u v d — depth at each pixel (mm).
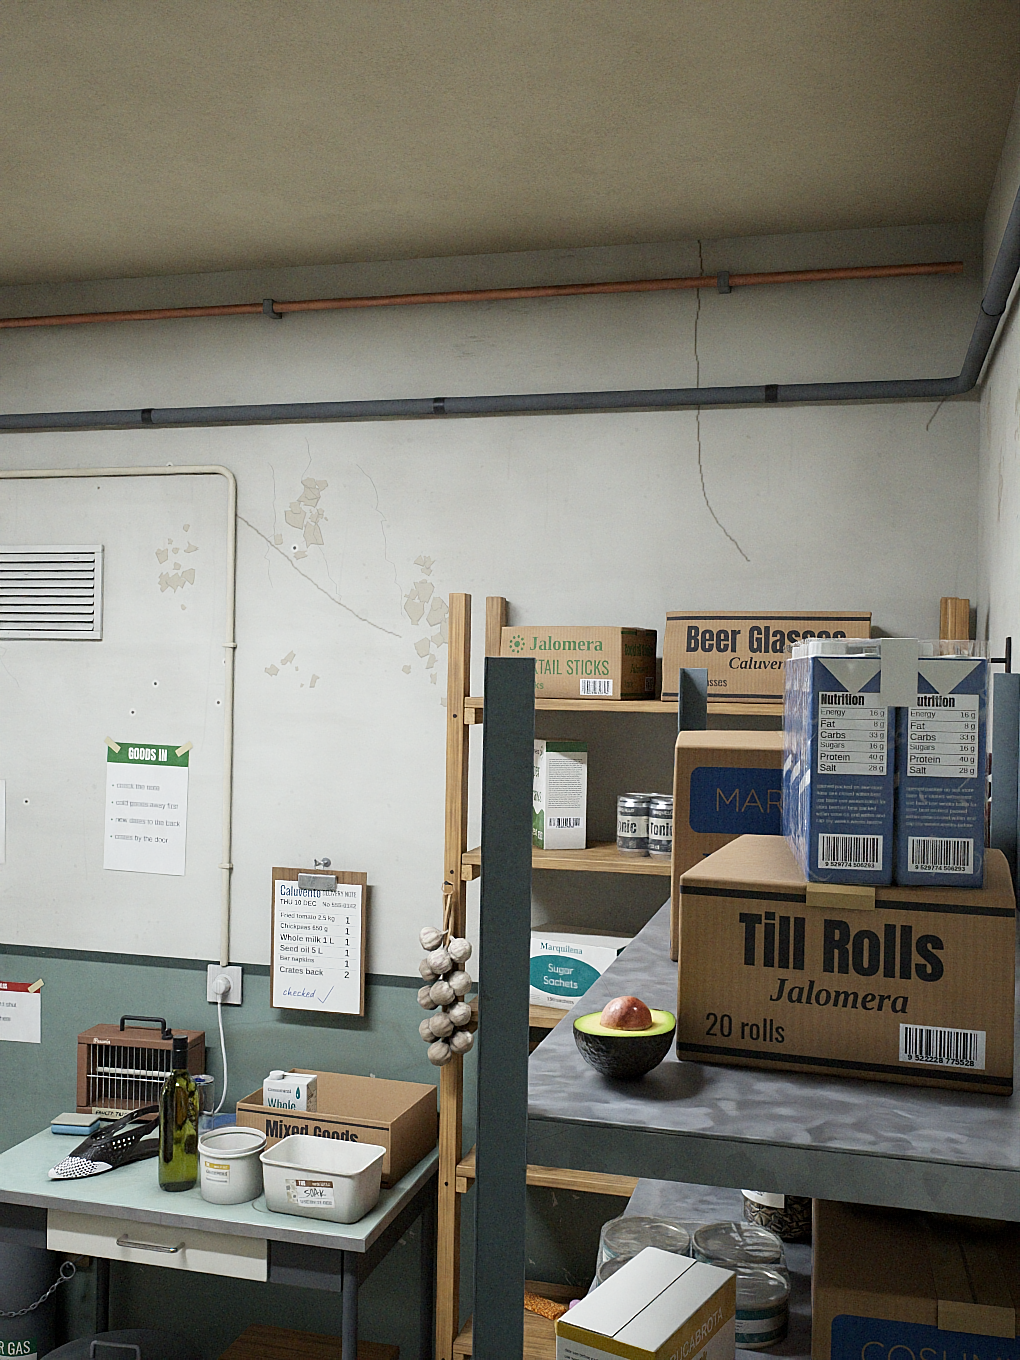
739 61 1929
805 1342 1149
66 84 2045
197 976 3014
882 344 2626
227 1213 2435
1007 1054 915
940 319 2598
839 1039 951
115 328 3070
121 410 3024
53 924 3112
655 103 2076
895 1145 819
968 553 2584
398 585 2890
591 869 2462
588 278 2780
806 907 959
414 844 2880
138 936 3054
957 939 926
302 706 2948
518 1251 865
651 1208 1431
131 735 3059
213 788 3005
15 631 3123
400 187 2457
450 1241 2531
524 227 2665
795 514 2670
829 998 952
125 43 1907
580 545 2785
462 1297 2850
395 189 2467
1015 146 2021
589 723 2779
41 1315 2985
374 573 2904
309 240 2770
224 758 2977
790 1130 842
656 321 2743
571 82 2007
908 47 1877
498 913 869
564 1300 2708
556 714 2798
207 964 3008
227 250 2846
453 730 2530
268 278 2970
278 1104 2671
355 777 2915
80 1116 2858
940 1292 881
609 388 2769
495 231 2693
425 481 2874
